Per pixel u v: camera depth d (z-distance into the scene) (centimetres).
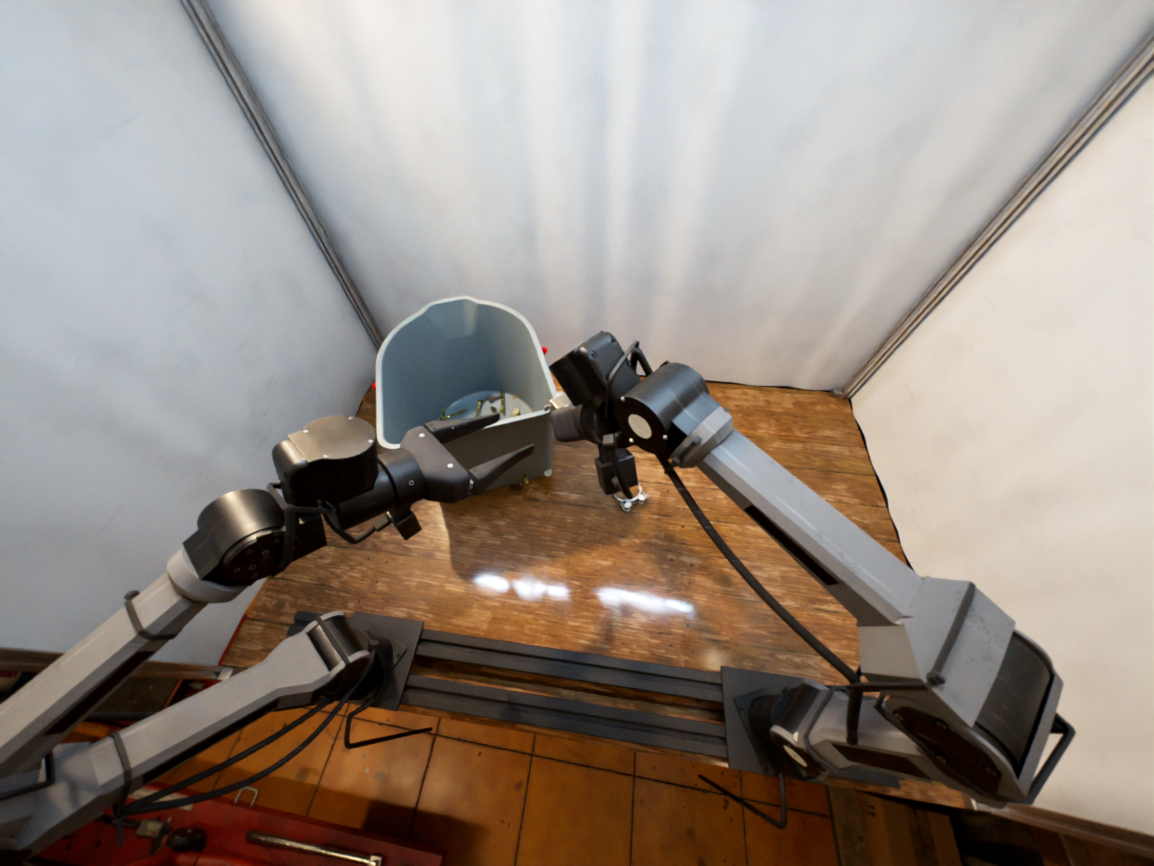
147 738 37.1
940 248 67.0
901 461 78.1
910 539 73.5
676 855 113.7
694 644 66.9
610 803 120.3
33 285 41.5
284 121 64.2
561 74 54.6
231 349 64.0
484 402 97.9
